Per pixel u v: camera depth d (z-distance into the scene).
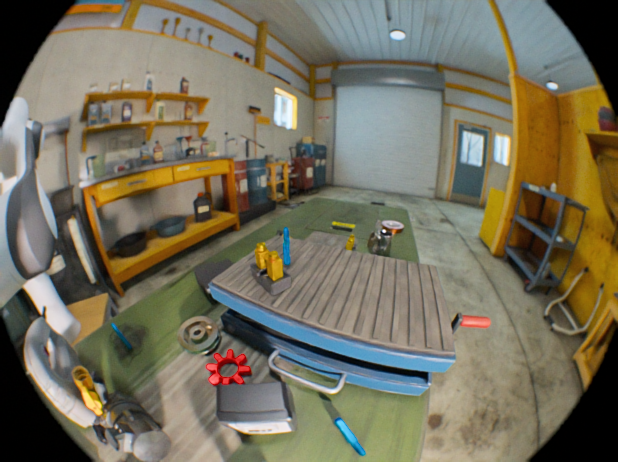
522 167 1.103
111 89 0.719
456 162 3.712
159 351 0.246
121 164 1.146
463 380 0.503
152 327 0.294
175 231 1.486
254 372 0.255
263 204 2.761
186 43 1.256
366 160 4.618
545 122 0.748
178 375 0.213
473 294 1.057
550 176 0.906
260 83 2.660
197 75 1.607
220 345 0.298
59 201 0.439
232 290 0.277
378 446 0.127
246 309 0.267
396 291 0.276
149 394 0.153
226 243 1.867
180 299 0.399
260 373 0.254
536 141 0.907
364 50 3.276
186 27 1.139
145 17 0.665
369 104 4.103
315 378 0.252
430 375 0.195
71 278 0.513
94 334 0.200
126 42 0.635
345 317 0.232
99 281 0.731
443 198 4.139
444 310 0.224
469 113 3.120
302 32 2.673
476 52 1.865
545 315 0.558
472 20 1.058
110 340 0.213
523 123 0.938
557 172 0.826
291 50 3.369
